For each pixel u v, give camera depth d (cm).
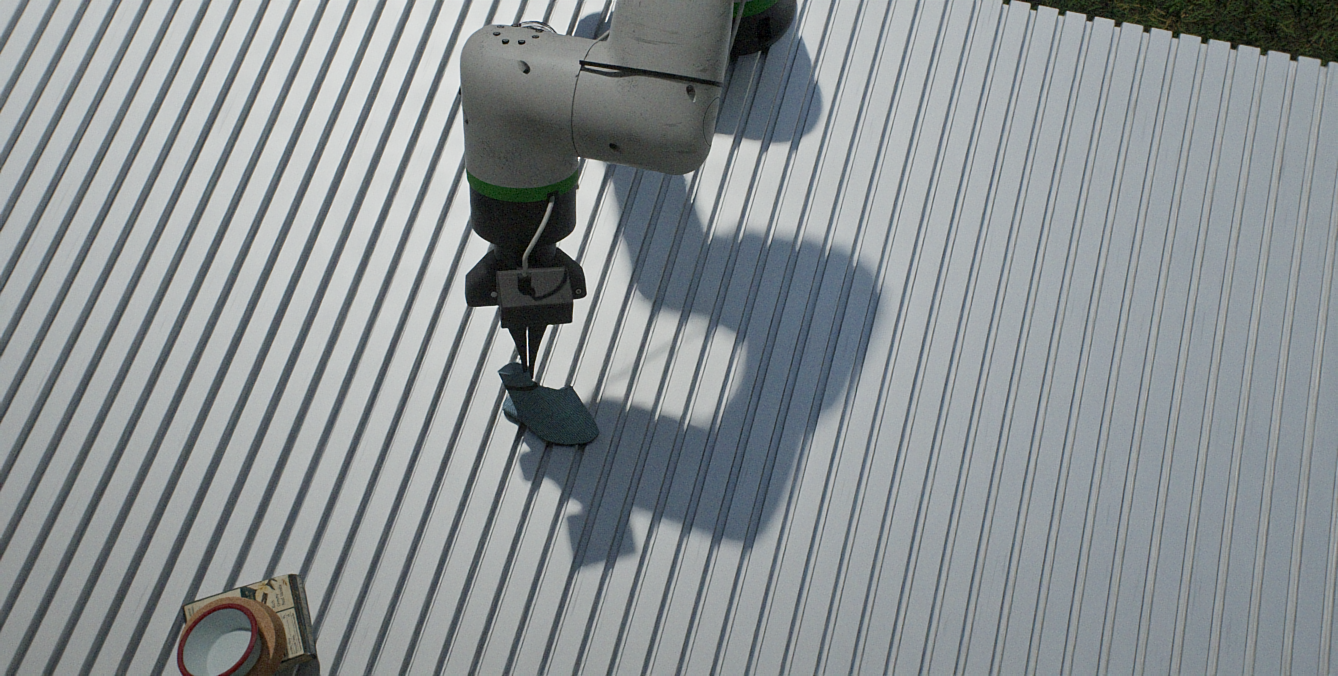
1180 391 145.9
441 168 156.4
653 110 110.4
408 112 159.2
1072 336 147.9
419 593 137.9
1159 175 155.2
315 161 158.1
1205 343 147.5
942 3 164.2
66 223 154.8
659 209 155.5
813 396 145.5
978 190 154.7
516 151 116.1
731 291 150.2
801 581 138.1
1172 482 141.7
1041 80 160.1
